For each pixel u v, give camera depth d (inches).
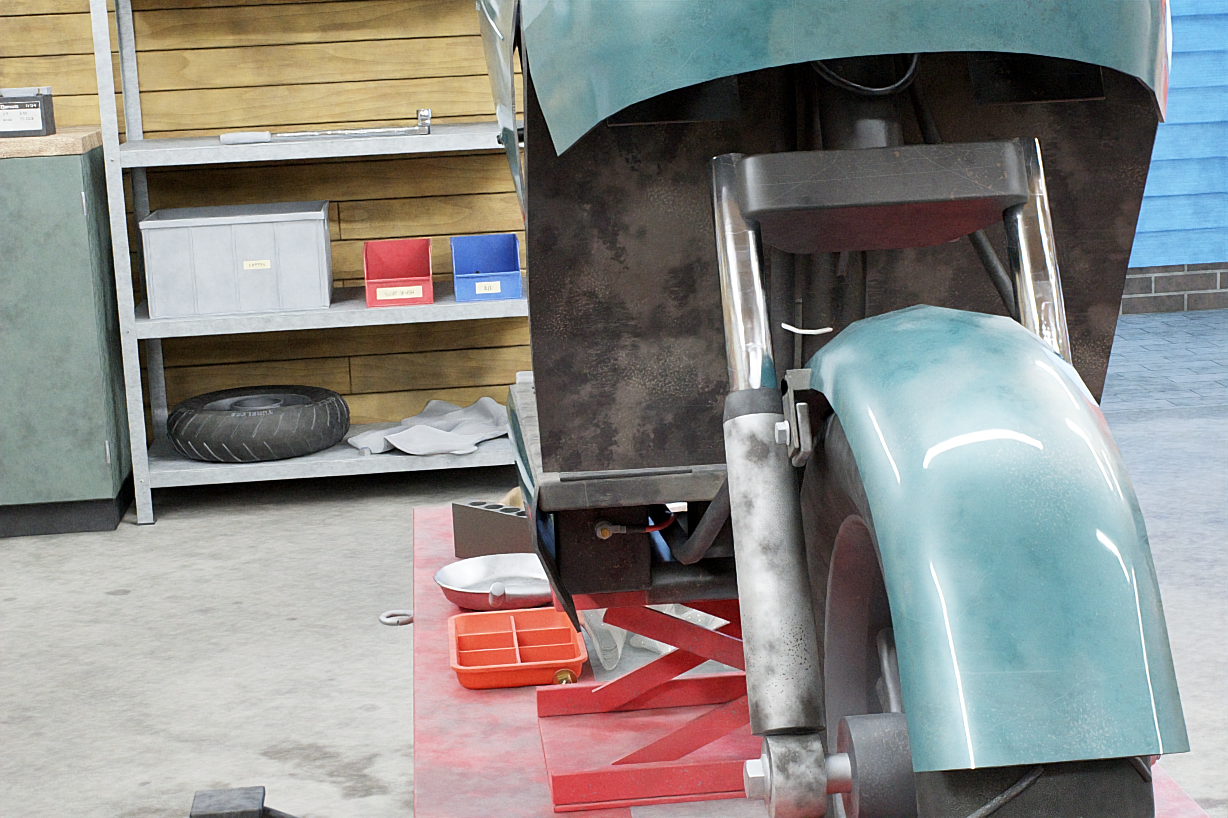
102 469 191.13
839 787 45.98
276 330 193.91
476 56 208.55
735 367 48.20
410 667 150.31
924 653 38.27
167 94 206.57
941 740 37.65
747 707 68.90
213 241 193.64
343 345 212.43
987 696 37.52
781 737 46.01
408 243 203.56
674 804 68.33
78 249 187.51
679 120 51.23
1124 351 259.90
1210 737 129.38
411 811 123.66
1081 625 37.93
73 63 205.31
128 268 191.65
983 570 38.32
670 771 68.26
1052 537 38.52
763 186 48.79
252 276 194.51
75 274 187.87
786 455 47.49
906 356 42.57
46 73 205.26
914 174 49.06
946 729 37.66
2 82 205.05
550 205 54.21
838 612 50.60
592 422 58.63
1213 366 247.51
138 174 206.80
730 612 75.27
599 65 48.37
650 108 51.26
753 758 68.49
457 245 204.01
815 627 51.43
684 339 58.06
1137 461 202.04
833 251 51.64
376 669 150.24
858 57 50.86
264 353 211.88
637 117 51.18
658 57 47.38
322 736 137.05
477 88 209.08
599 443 58.96
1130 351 259.71
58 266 187.62
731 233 48.87
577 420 58.48
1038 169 49.77
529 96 51.95
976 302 58.40
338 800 125.93
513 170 76.72
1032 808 38.07
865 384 42.53
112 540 190.82
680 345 58.11
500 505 98.63
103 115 189.08
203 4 205.36
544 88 50.53
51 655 157.37
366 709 141.85
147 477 195.15
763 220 49.17
